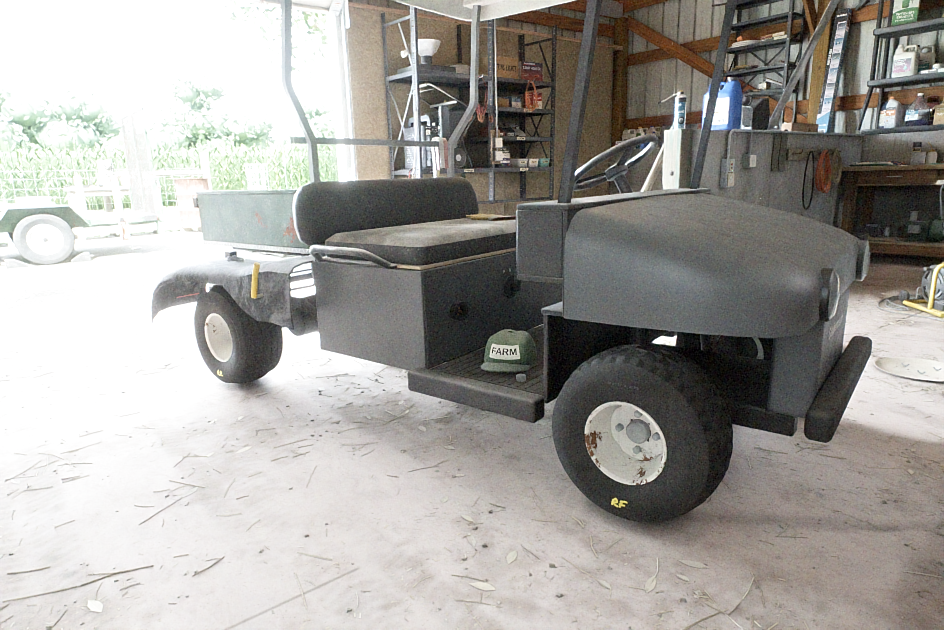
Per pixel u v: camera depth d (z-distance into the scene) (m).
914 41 5.707
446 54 6.326
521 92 7.008
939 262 5.440
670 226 1.469
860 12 5.972
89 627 1.260
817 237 1.650
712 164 4.288
